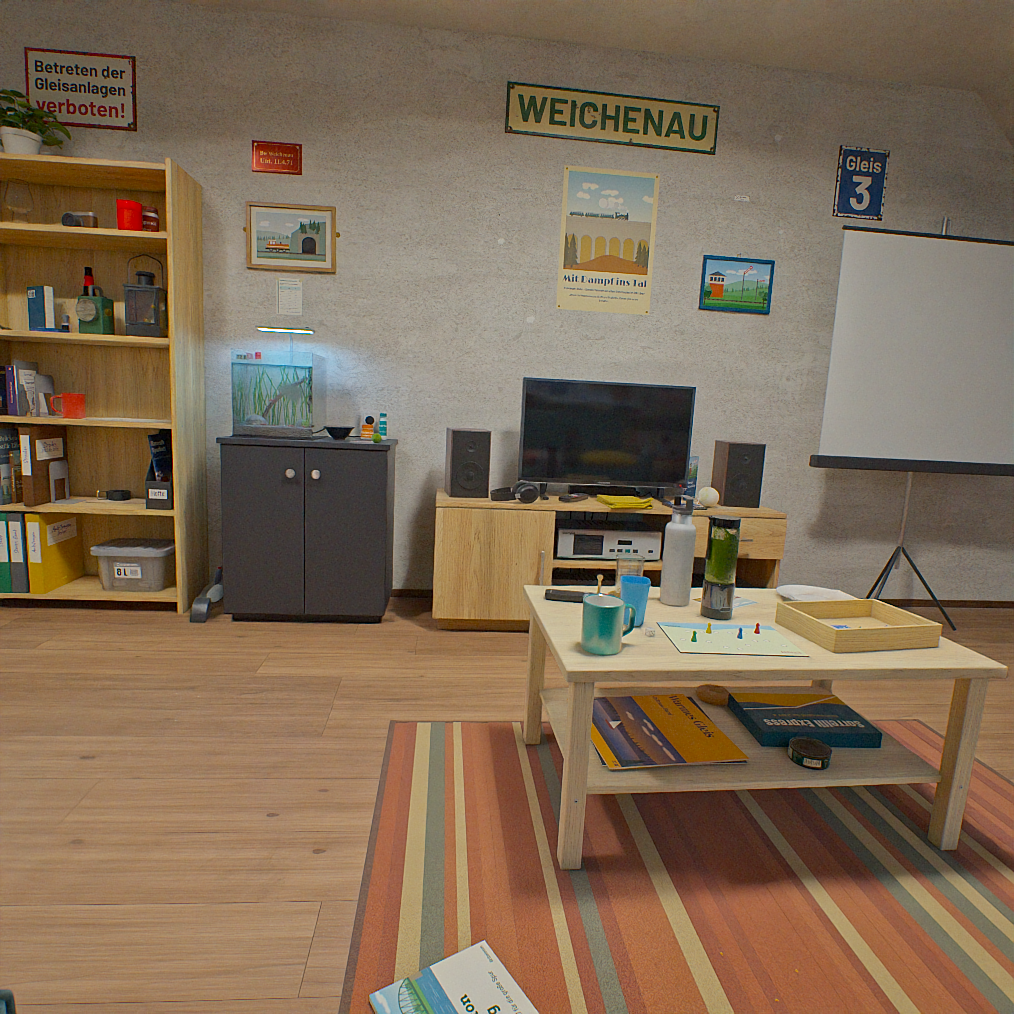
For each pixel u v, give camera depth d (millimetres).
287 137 2597
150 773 1481
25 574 2490
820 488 3059
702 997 972
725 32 2509
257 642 2311
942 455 2806
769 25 2446
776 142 2783
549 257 2771
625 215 2772
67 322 2532
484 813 1396
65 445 2636
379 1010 914
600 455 2691
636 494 2870
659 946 1063
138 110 2529
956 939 1101
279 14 2522
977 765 1690
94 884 1135
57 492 2590
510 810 1411
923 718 1963
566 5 2394
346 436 2574
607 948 1054
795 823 1410
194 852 1232
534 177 2713
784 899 1181
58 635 2274
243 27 2518
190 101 2542
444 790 1472
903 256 2649
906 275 2663
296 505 2442
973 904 1187
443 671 2144
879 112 2804
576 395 2641
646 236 2794
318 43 2552
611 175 2739
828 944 1081
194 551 2665
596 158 2724
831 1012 954
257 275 2671
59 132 2514
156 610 2591
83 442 2703
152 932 1041
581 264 2787
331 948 1031
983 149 2873
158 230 2476
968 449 2814
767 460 3011
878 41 2504
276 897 1132
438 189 2684
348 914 1103
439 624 2547
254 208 2622
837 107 2784
